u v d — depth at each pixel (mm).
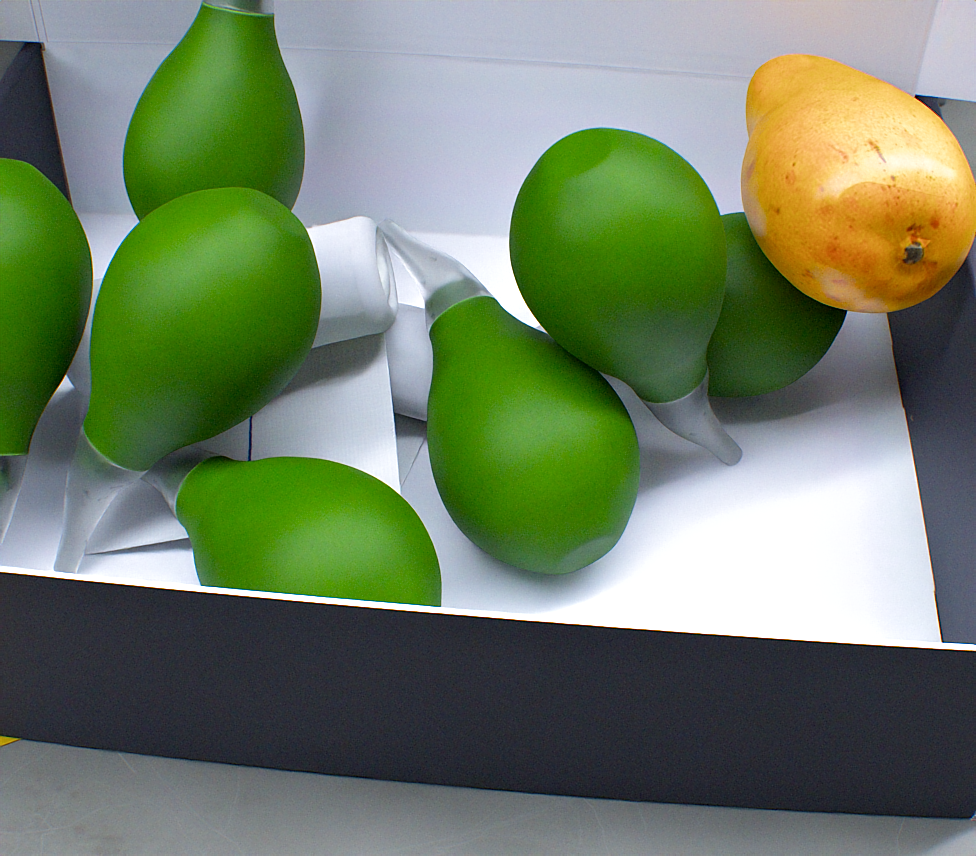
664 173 361
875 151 369
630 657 318
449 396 395
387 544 352
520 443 377
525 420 379
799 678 319
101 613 325
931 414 432
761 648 312
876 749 337
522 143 499
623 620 404
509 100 487
